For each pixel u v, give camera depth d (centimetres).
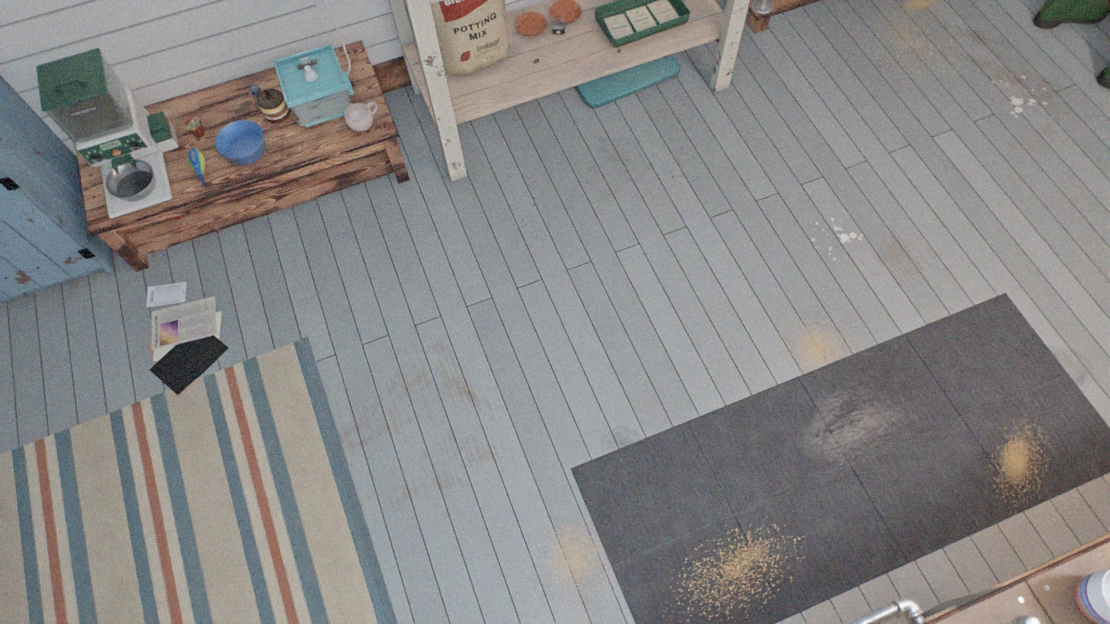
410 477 226.9
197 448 232.5
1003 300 246.4
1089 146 273.2
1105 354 237.5
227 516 222.9
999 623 123.6
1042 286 248.8
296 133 252.6
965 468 222.5
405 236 265.1
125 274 261.7
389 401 237.9
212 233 268.2
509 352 244.1
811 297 249.6
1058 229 258.2
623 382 238.3
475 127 285.9
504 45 262.4
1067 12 293.2
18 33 224.4
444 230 265.7
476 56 258.3
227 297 256.4
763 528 216.5
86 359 247.7
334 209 271.2
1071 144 273.8
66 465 231.4
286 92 246.0
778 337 243.5
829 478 222.4
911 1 308.1
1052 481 220.0
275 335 249.4
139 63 246.9
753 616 206.2
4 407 241.0
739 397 234.9
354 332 249.0
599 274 255.9
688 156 276.8
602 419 233.1
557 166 276.6
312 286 257.3
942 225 260.3
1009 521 215.9
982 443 225.6
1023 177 268.1
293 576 214.8
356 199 272.8
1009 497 218.3
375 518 221.7
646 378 238.6
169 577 215.7
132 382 243.5
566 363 241.8
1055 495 218.2
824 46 298.7
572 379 239.3
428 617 209.2
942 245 256.8
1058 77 287.9
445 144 257.1
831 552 213.1
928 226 260.3
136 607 212.4
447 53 255.1
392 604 211.0
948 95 285.7
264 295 256.3
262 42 257.5
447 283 256.2
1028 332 241.1
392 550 217.5
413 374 241.7
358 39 271.1
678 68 292.3
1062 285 248.7
